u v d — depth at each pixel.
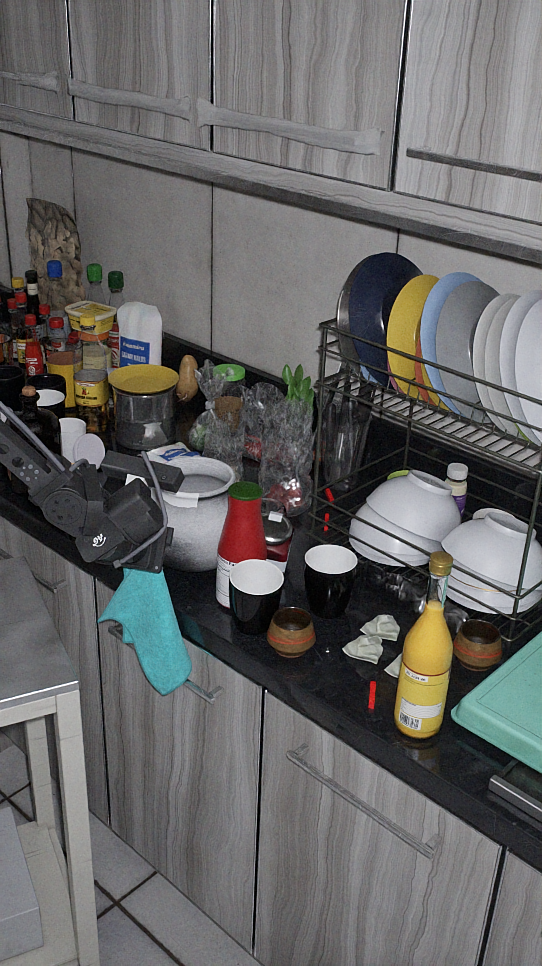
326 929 1.634
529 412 1.394
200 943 1.952
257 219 2.045
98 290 2.513
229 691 1.598
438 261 1.771
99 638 1.843
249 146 1.523
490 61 1.205
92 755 2.034
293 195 1.498
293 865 1.639
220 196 2.098
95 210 2.411
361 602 1.621
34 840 1.888
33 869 1.829
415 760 1.309
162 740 1.807
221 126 1.550
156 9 1.563
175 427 2.120
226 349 2.248
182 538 1.583
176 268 2.275
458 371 1.416
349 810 1.479
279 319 2.098
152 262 2.327
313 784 1.521
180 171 1.653
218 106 1.540
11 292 2.605
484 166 1.219
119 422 2.065
